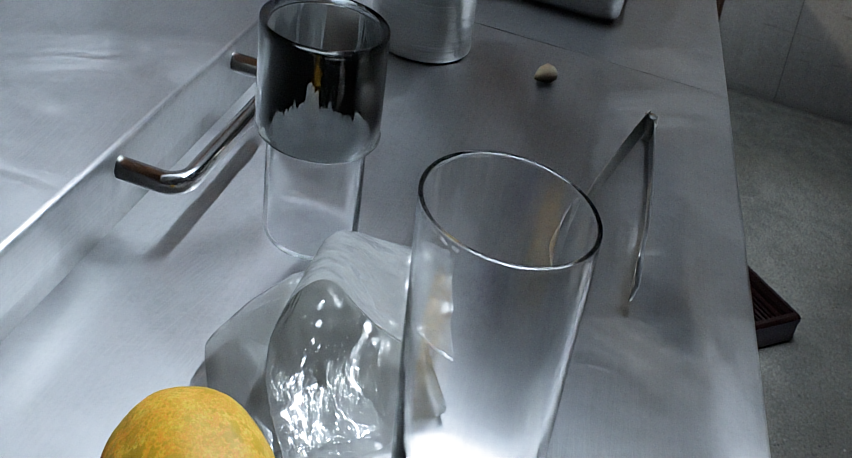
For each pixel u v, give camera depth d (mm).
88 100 555
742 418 507
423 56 813
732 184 733
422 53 812
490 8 962
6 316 456
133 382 450
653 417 495
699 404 510
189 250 542
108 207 524
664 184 713
